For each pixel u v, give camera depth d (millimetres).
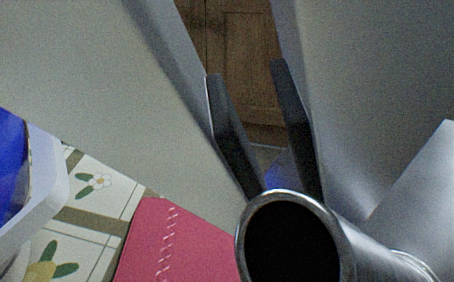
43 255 275
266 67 1420
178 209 296
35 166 218
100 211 315
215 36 1463
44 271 262
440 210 64
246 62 1444
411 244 61
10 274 230
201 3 1452
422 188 68
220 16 1437
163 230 276
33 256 274
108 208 318
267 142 1557
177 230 275
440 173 69
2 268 224
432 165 71
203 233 271
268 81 1430
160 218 288
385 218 66
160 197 327
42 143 235
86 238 288
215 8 1437
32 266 266
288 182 87
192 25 1487
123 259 255
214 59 1487
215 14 1442
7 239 185
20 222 187
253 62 1434
